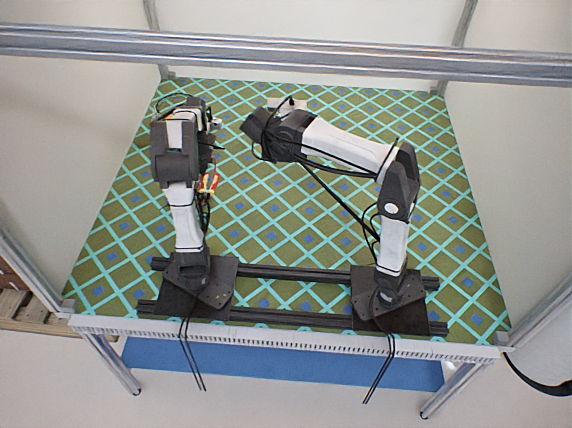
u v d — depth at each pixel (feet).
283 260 4.021
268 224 4.302
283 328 3.575
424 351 3.479
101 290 3.774
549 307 2.973
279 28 5.367
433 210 4.471
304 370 5.032
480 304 3.760
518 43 3.843
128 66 4.833
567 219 2.978
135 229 4.226
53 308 3.579
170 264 3.787
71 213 3.825
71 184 3.792
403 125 5.398
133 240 4.138
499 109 4.128
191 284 3.509
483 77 1.659
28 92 3.117
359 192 4.619
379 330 3.453
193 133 2.808
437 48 1.658
